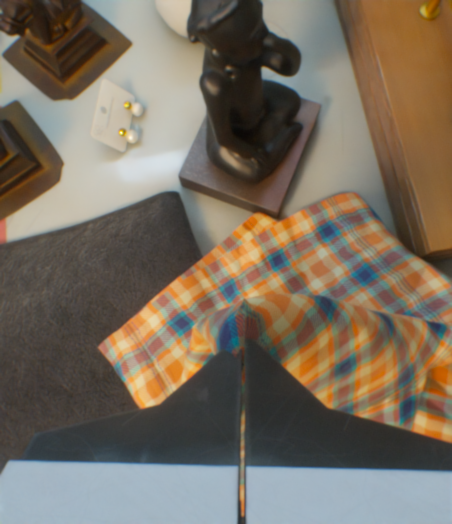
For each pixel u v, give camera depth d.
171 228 0.322
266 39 0.239
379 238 0.320
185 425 0.084
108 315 0.301
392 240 0.317
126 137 0.356
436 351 0.263
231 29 0.217
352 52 0.371
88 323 0.300
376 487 0.068
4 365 0.294
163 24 0.386
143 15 0.389
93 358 0.295
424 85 0.319
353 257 0.323
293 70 0.272
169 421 0.086
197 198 0.352
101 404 0.289
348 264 0.324
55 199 0.353
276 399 0.095
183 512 0.064
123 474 0.070
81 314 0.301
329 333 0.179
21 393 0.291
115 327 0.299
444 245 0.294
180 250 0.317
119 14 0.389
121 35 0.383
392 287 0.309
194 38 0.232
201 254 0.330
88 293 0.305
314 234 0.334
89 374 0.293
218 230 0.347
